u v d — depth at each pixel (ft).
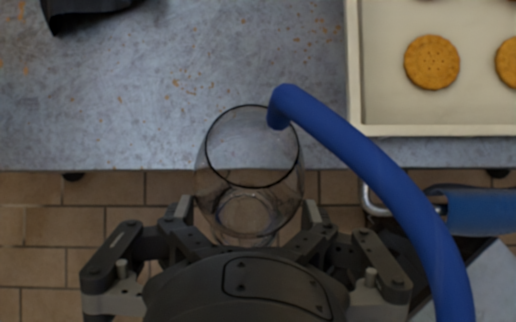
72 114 1.393
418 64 1.319
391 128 1.205
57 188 4.378
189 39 1.394
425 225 0.232
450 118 1.330
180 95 1.383
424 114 1.334
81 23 1.411
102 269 0.592
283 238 4.262
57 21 1.388
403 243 3.511
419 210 0.235
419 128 1.202
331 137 0.263
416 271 3.171
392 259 0.656
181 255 0.690
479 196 1.368
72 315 4.291
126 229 0.714
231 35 1.389
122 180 4.358
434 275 0.231
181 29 1.397
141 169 1.374
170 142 1.375
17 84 1.406
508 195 1.371
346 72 1.339
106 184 4.361
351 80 1.217
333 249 0.749
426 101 1.336
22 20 1.420
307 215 0.826
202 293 0.419
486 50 1.339
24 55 1.412
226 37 1.389
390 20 1.357
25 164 1.388
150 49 1.396
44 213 4.367
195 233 0.676
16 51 1.414
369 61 1.351
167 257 0.754
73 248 4.333
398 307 0.582
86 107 1.392
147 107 1.385
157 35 1.398
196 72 1.386
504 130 1.192
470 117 1.328
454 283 0.226
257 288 0.417
